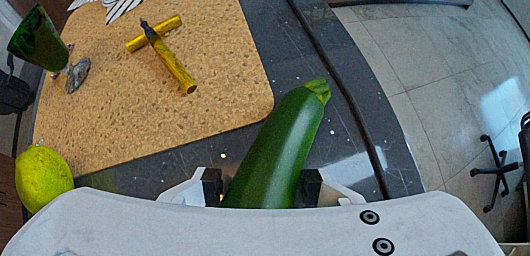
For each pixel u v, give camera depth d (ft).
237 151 0.521
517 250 0.961
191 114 0.549
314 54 0.618
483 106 3.245
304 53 0.620
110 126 0.549
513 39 4.346
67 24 0.842
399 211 0.220
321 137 0.525
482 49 3.920
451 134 3.083
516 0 4.239
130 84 0.600
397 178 0.473
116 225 0.183
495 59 3.798
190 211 0.230
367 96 0.560
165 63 0.559
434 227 0.179
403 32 4.010
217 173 0.381
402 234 0.182
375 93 0.563
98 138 0.537
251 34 0.658
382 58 3.730
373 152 0.486
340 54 0.616
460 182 2.732
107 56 0.664
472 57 3.781
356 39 3.915
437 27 4.136
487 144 2.914
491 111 3.183
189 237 0.189
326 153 0.509
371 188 0.470
